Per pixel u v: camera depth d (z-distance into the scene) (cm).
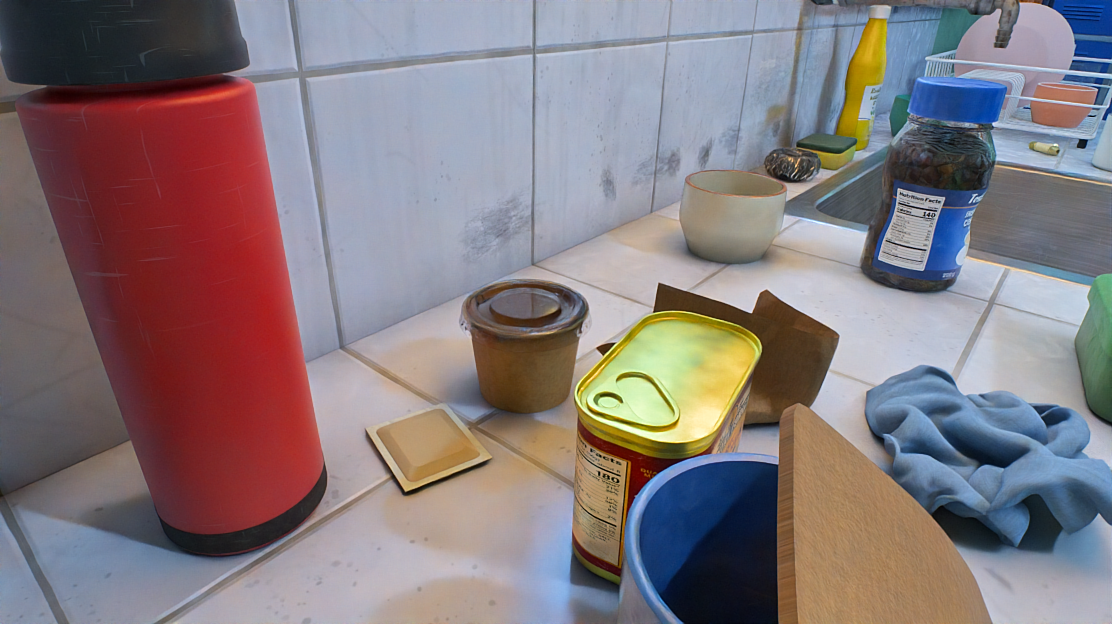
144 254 21.1
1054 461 28.0
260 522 27.5
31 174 27.7
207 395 24.0
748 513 21.1
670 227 67.0
